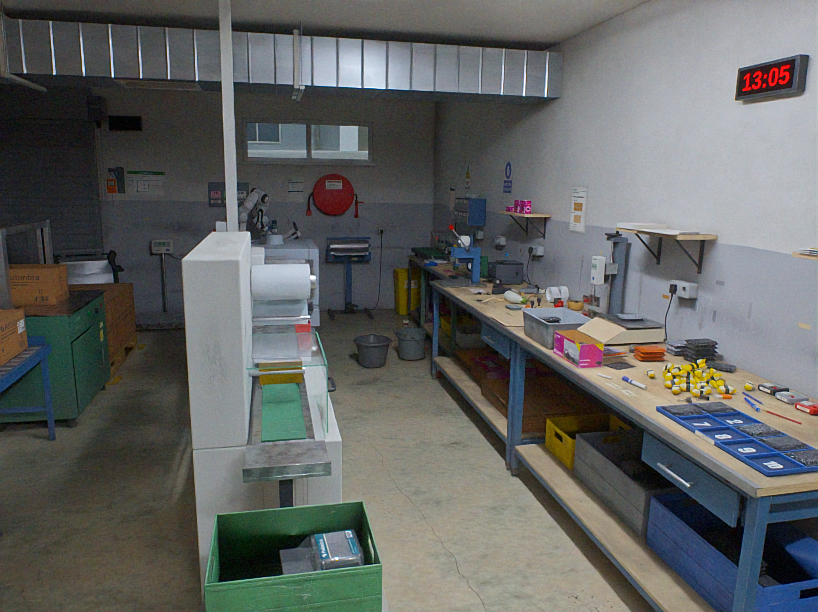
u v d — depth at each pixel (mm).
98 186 7045
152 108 7023
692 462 1989
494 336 3747
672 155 3216
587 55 4039
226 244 2340
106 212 7075
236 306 1958
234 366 1995
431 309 6891
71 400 4031
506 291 4571
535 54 4329
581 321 3204
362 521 1700
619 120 3694
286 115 7355
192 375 1971
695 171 3045
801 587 1946
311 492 2139
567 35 4187
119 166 7067
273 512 1648
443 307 7015
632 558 2427
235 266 1933
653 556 2442
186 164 7220
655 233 3022
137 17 3867
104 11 3731
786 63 2429
